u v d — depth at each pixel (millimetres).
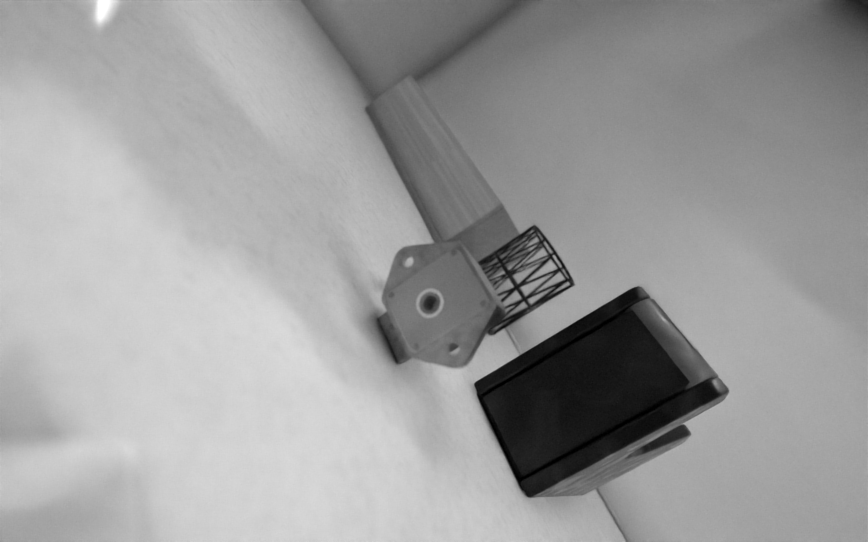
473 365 301
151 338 79
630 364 228
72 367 64
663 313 236
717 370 487
